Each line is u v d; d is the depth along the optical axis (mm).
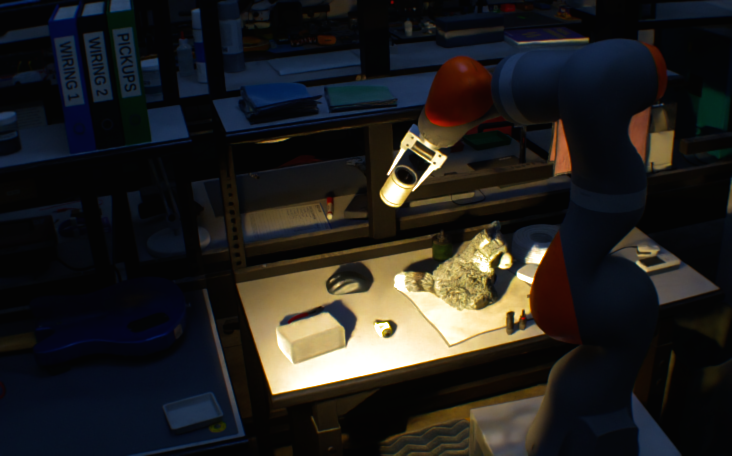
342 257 2264
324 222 2534
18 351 1906
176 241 2384
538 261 2194
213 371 1816
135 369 1829
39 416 1666
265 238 2447
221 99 1997
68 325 1876
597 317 1392
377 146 2273
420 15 5653
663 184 2715
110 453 1555
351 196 2717
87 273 2215
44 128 1867
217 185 2858
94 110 1655
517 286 2112
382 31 2143
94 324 1878
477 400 2914
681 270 2145
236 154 5450
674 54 3023
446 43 2467
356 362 1834
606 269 1410
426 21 5423
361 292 2126
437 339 1906
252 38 4904
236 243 2178
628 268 1416
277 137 1778
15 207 4788
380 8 2116
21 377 1802
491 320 1967
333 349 1874
